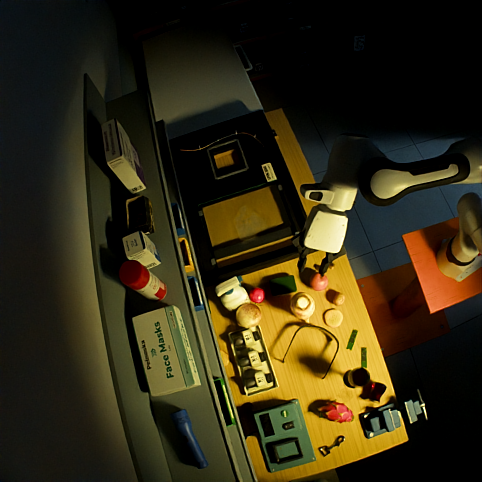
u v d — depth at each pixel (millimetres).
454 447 1764
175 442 878
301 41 2782
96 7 1665
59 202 837
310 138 2770
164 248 1101
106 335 847
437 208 2388
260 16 2695
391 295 2216
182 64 2105
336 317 1362
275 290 1425
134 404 833
